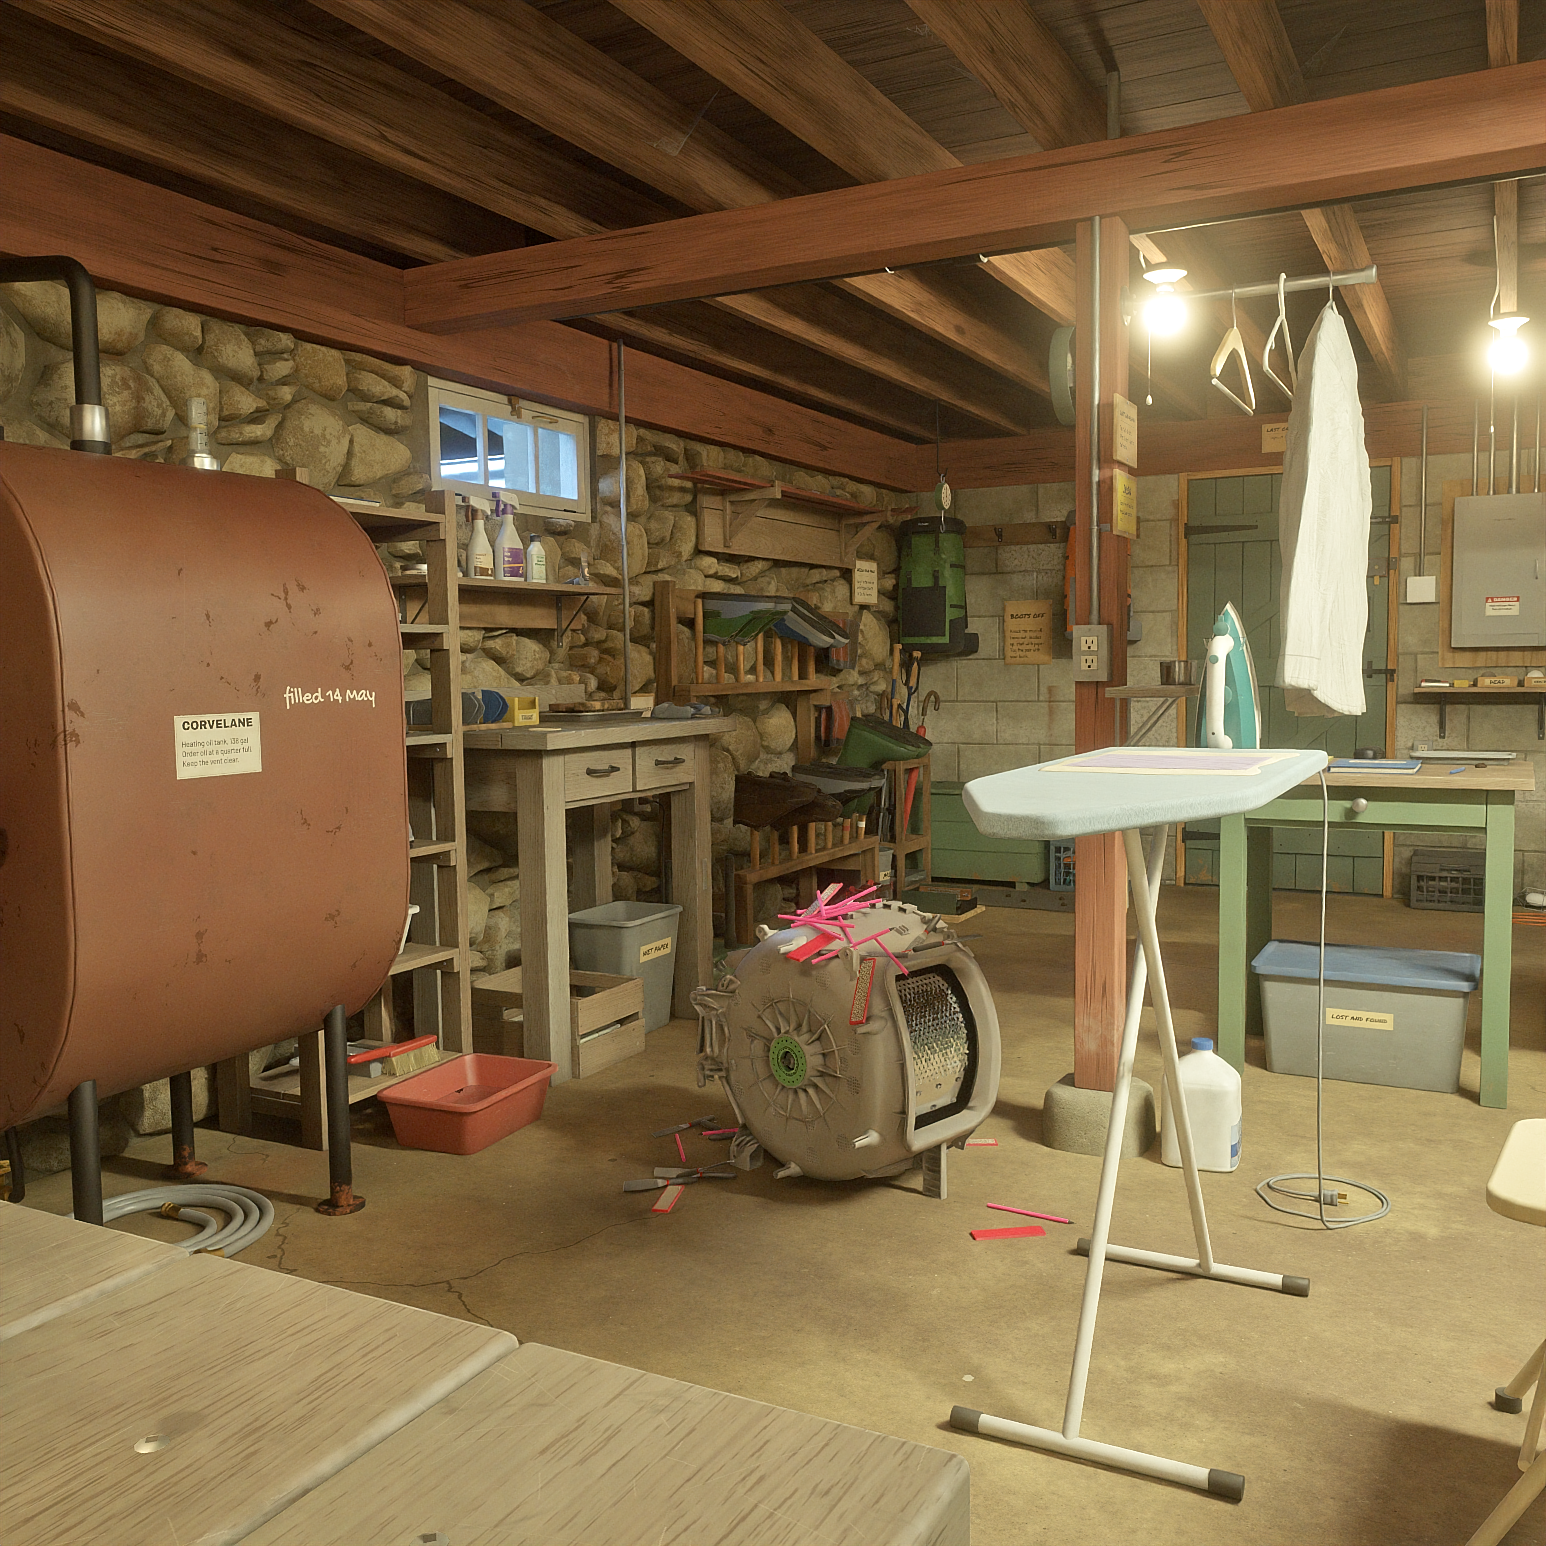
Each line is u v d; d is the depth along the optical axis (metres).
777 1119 2.789
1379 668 5.952
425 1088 3.207
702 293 3.411
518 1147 3.062
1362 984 3.394
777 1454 0.326
